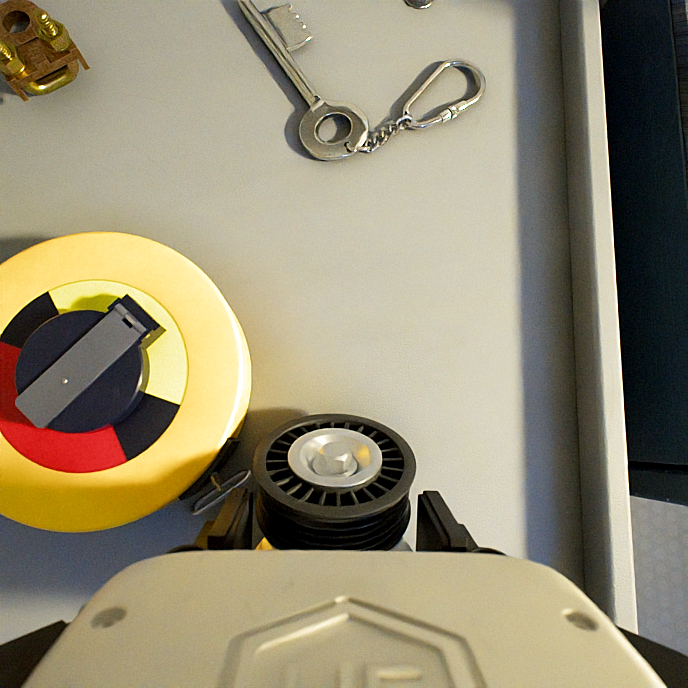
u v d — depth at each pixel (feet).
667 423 0.822
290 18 0.823
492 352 0.749
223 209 0.771
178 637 0.253
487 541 0.696
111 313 0.604
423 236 0.779
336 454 0.571
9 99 0.788
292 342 0.736
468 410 0.730
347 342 0.740
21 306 0.633
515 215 0.795
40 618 0.648
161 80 0.808
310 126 0.787
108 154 0.778
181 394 0.622
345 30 0.845
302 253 0.764
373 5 0.857
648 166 0.910
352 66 0.832
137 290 0.645
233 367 0.632
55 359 0.595
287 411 0.716
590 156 0.749
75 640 0.255
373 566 0.324
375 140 0.791
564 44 0.842
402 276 0.765
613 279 0.712
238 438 0.705
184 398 0.621
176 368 0.628
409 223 0.782
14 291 0.636
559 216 0.798
